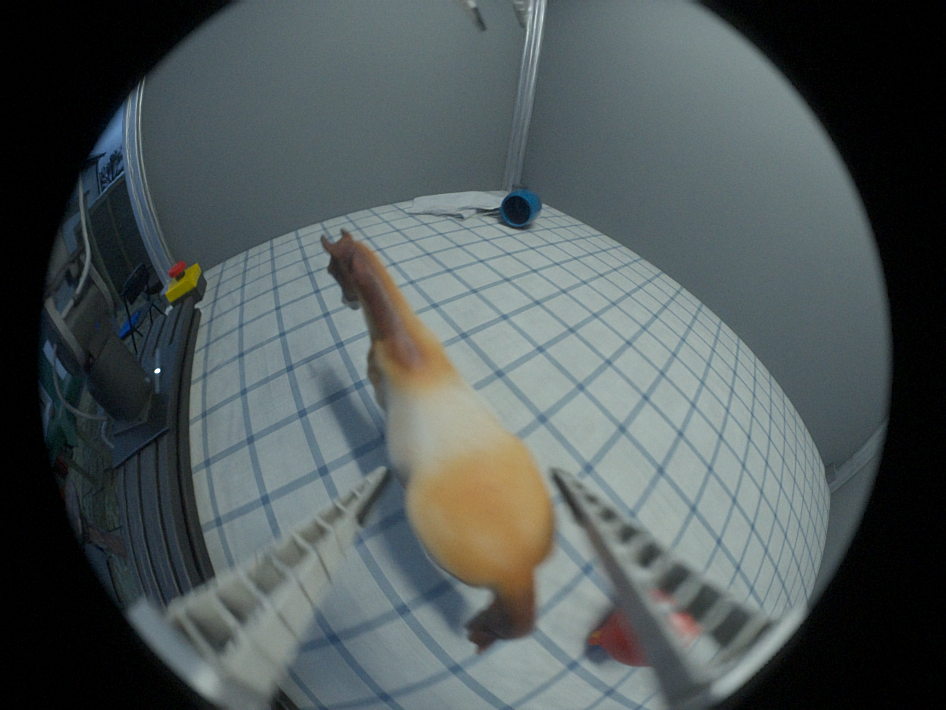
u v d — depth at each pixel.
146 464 0.101
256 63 0.134
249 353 0.246
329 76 0.257
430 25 0.237
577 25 0.220
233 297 0.313
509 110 0.526
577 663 0.088
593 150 0.472
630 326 0.333
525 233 0.501
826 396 0.158
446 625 0.116
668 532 0.156
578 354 0.286
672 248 0.445
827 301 0.131
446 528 0.066
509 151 0.633
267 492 0.159
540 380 0.258
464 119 0.497
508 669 0.091
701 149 0.261
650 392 0.258
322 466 0.183
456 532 0.065
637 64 0.222
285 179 0.378
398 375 0.101
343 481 0.178
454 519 0.066
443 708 0.063
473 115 0.498
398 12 0.178
